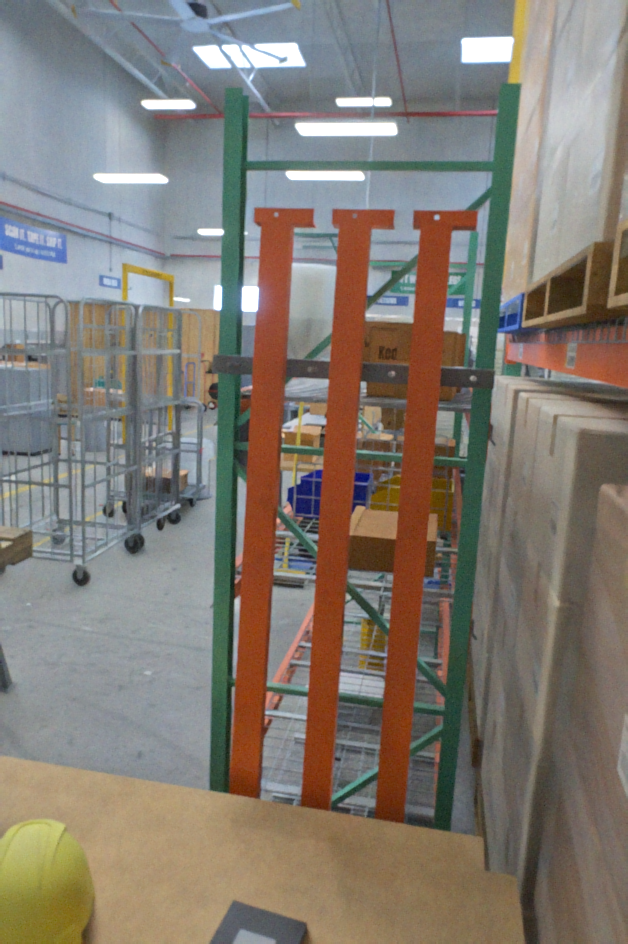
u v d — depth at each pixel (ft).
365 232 4.650
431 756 8.948
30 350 13.746
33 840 3.762
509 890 4.318
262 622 5.016
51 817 4.764
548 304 5.484
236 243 5.027
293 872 4.379
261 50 38.318
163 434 18.125
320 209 64.259
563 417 4.804
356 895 4.221
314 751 5.026
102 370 51.541
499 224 4.673
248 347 52.583
